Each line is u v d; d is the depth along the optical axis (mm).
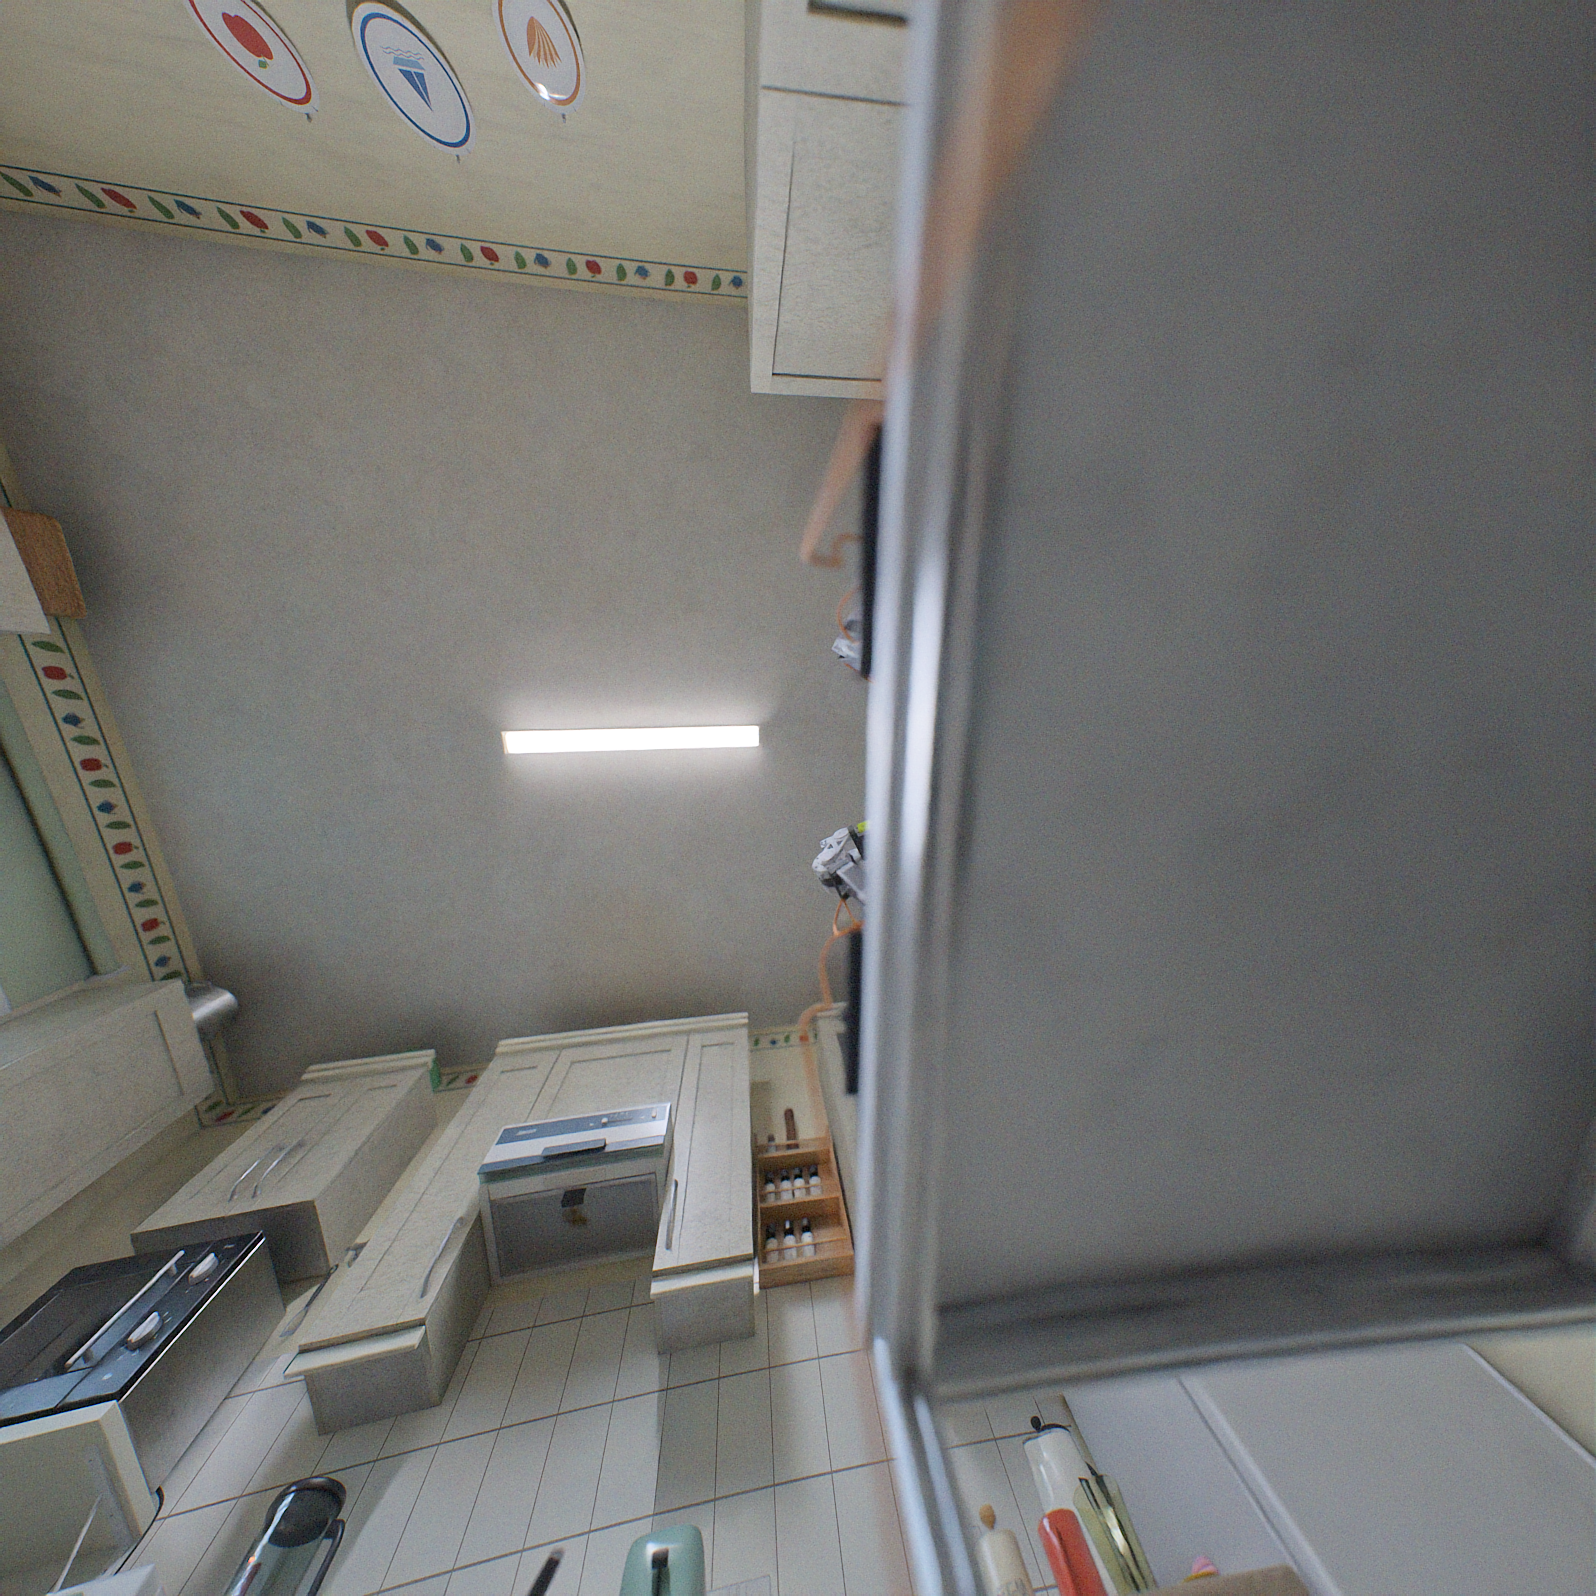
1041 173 207
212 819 1681
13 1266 1397
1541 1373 761
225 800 1672
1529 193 273
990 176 205
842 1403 1071
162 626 1537
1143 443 277
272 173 1183
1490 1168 462
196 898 1735
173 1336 1015
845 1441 1024
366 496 1517
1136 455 278
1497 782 363
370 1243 1172
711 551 1669
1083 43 234
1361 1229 463
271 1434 1075
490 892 1858
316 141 1116
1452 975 403
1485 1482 687
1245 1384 757
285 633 1577
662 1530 779
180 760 1628
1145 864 346
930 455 250
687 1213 1202
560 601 1648
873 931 347
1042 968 357
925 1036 318
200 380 1415
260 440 1459
